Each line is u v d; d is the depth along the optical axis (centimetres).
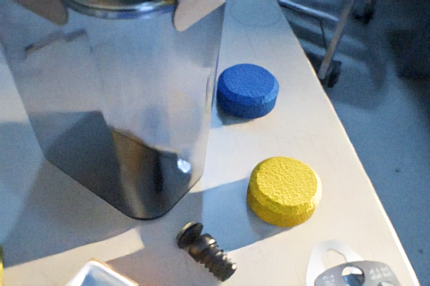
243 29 56.5
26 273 36.2
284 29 57.1
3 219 38.9
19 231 38.3
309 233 39.9
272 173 39.6
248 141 45.6
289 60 53.5
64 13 21.6
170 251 38.1
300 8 170.3
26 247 37.5
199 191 41.7
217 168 43.4
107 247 38.0
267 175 39.4
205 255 35.9
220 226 39.8
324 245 36.0
